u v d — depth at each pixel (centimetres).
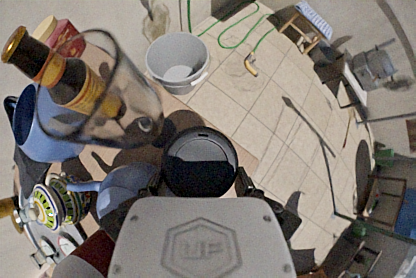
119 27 37.1
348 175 102.7
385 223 55.7
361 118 111.7
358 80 73.9
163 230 6.7
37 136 10.6
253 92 88.2
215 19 87.3
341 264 97.2
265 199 11.9
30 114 13.6
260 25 93.3
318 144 95.6
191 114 25.8
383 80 62.4
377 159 107.0
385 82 61.4
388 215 74.7
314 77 98.9
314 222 93.5
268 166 87.6
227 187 14.3
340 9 50.0
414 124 37.6
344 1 40.9
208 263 5.1
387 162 93.5
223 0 78.7
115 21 33.1
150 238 6.1
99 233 16.5
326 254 97.5
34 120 9.7
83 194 18.0
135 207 8.1
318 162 95.0
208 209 8.4
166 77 79.9
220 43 85.0
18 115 9.7
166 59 70.9
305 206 91.9
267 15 95.8
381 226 77.0
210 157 14.6
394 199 76.3
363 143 110.5
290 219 9.7
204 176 14.3
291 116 92.1
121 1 27.6
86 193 19.0
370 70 55.5
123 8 31.0
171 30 67.3
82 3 16.4
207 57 56.7
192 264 5.0
